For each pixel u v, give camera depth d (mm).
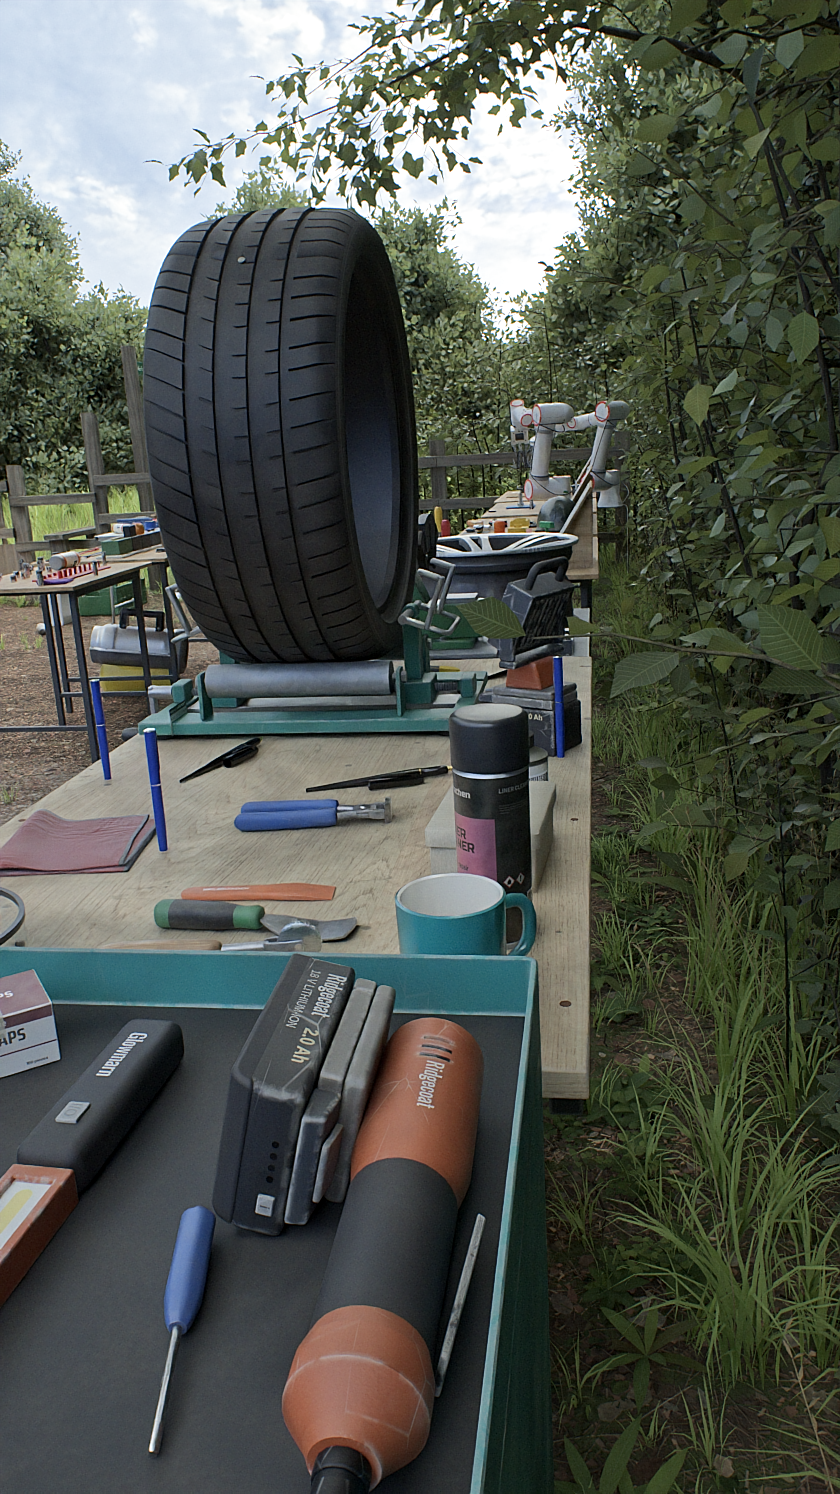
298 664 1620
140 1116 624
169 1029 663
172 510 1408
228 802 1361
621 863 3186
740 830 2596
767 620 1211
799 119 1619
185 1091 646
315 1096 513
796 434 2544
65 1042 708
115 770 1527
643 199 19535
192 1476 404
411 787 1377
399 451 1887
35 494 25460
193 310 1369
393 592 1804
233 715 1672
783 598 1782
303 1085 503
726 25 19975
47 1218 526
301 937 919
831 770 2457
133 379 9755
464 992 711
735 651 1227
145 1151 593
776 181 2075
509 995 706
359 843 1197
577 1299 1629
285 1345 460
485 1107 614
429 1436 414
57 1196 534
